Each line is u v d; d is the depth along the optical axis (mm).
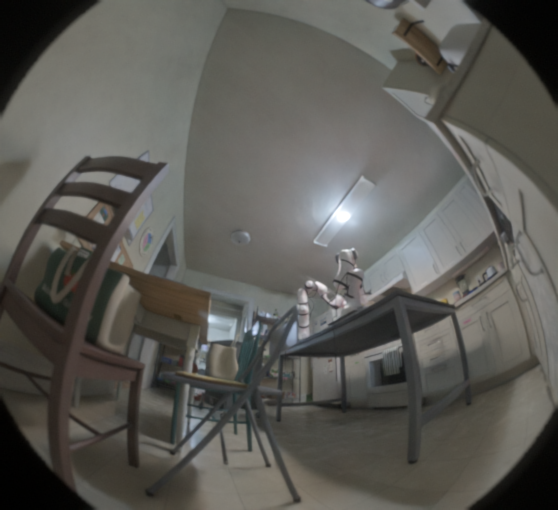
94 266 223
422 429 535
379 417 1128
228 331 7371
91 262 222
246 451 612
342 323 1084
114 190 315
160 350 2384
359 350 1878
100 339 256
